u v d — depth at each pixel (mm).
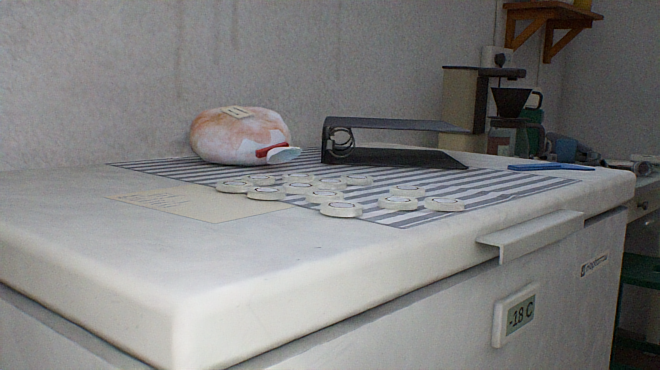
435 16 1885
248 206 707
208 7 1247
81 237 547
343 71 1593
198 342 409
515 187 920
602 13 2603
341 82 1593
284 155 993
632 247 2619
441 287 670
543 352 931
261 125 1013
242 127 999
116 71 1114
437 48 1919
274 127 1036
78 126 1074
